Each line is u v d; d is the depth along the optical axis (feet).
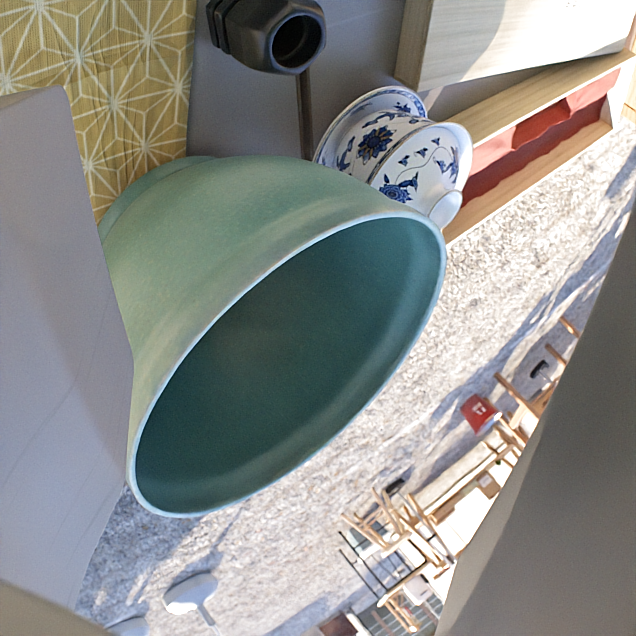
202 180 0.608
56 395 0.233
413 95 0.922
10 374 0.198
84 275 0.265
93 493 0.279
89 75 0.599
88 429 0.264
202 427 0.908
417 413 10.824
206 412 0.930
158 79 0.670
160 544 7.635
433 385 10.189
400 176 0.836
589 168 7.997
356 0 0.770
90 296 0.274
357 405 0.957
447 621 0.236
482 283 8.237
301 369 0.994
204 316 0.490
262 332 1.005
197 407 0.925
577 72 1.223
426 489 18.796
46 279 0.215
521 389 17.143
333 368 0.980
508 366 13.397
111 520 6.066
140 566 7.655
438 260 0.769
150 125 0.716
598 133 1.515
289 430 0.952
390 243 0.834
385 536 14.885
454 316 8.368
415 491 17.587
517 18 0.921
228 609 13.735
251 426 0.948
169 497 0.731
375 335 0.942
